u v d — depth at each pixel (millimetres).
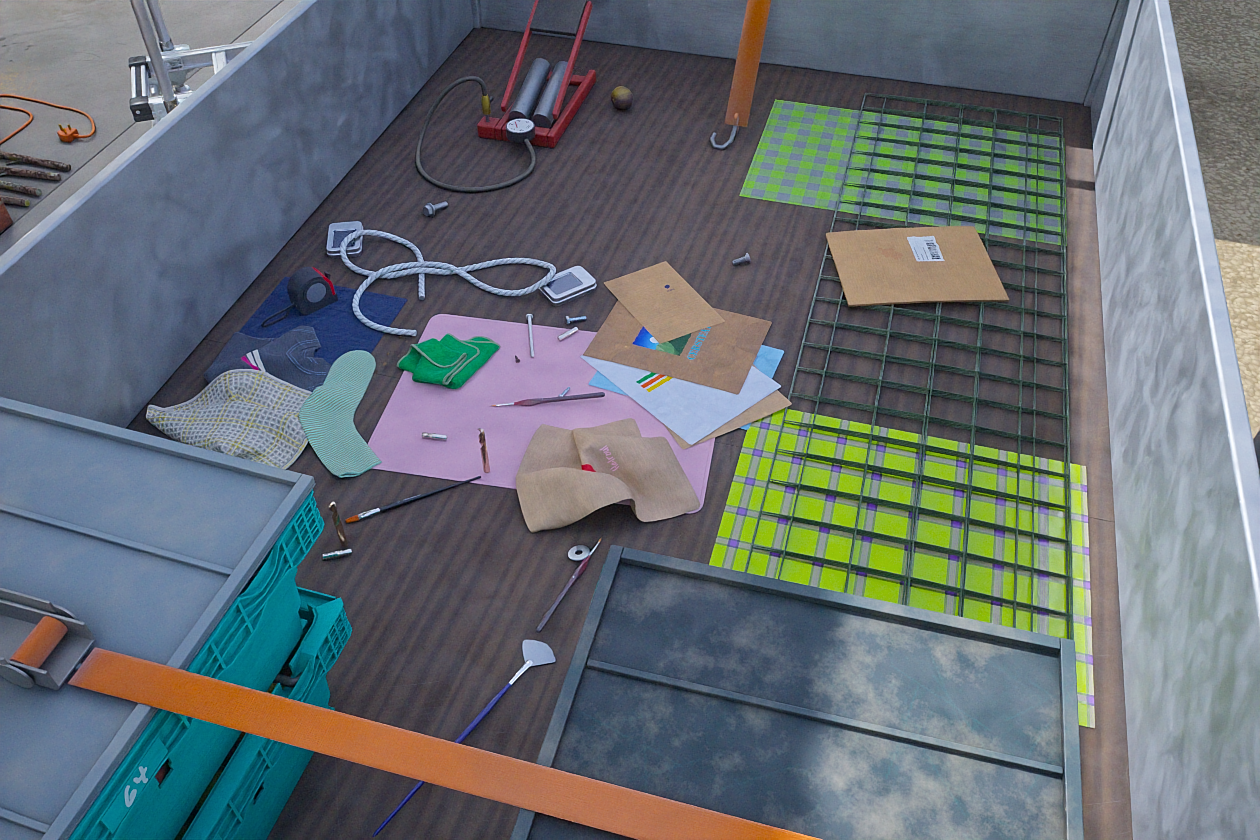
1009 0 2171
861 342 1723
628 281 1838
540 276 1851
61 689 834
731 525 1450
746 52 2155
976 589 1372
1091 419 1595
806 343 1712
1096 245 1912
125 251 1504
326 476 1518
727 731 806
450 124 2226
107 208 1452
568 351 1707
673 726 810
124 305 1524
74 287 1420
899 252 1870
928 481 1505
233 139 1699
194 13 3995
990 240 1909
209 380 1637
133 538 941
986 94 2311
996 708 819
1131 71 1914
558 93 2186
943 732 805
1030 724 810
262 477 990
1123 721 1239
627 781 778
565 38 2511
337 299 1800
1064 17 2164
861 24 2291
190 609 887
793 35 2351
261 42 1732
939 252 1869
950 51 2278
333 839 1143
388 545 1429
